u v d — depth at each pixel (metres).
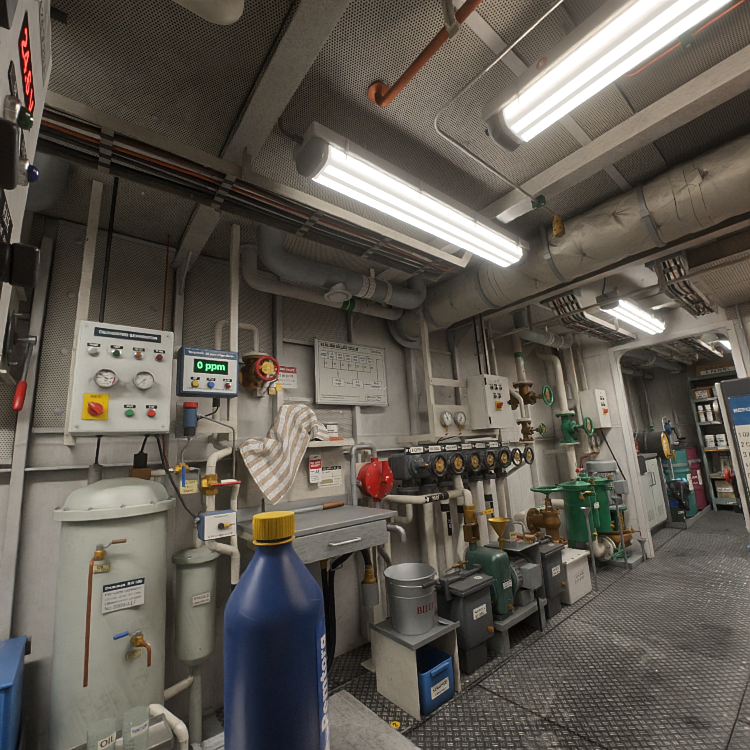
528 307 2.991
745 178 1.332
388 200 1.353
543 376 4.255
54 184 1.257
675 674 1.709
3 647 1.184
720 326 3.108
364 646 2.207
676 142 1.419
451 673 1.713
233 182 1.224
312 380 2.375
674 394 5.907
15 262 0.240
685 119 1.187
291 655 0.306
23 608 1.369
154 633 1.265
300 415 1.828
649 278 2.693
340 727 0.375
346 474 2.396
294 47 0.914
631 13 0.805
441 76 1.119
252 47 1.000
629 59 0.873
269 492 1.645
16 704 1.086
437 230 1.562
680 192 1.466
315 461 1.932
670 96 1.201
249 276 1.939
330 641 1.942
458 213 1.554
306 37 0.892
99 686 1.116
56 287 1.610
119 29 0.926
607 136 1.355
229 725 0.301
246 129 1.143
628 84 1.169
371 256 1.801
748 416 0.928
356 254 1.741
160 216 1.681
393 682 1.691
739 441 0.938
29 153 0.302
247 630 0.306
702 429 5.475
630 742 1.341
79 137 1.018
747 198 1.366
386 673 1.732
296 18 0.849
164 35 0.951
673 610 2.344
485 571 2.142
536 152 1.445
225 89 1.114
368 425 2.584
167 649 1.573
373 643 2.005
